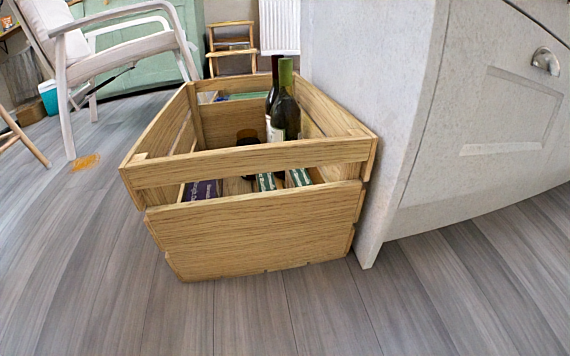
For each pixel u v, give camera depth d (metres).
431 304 0.325
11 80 1.262
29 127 1.329
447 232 0.454
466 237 0.436
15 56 1.153
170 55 1.401
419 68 0.198
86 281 0.344
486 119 0.251
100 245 0.422
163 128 0.370
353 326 0.312
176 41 0.786
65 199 0.546
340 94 0.435
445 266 0.383
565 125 0.289
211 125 0.658
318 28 0.493
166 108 0.391
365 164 0.300
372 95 0.317
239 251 0.346
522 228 0.434
